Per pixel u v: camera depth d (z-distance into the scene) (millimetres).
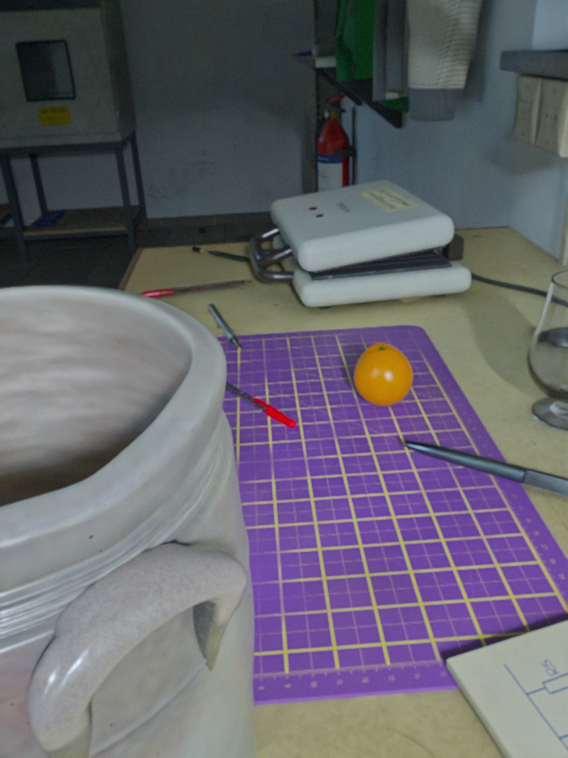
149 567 145
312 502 462
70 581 138
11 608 134
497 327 722
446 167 1419
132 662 154
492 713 308
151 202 4166
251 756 236
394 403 562
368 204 839
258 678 337
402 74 1188
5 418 255
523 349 670
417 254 826
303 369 646
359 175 2564
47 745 135
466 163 1287
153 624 139
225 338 721
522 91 930
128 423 255
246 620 204
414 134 1674
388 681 332
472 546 416
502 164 1103
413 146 1692
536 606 371
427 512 447
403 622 365
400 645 351
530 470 464
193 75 3864
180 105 3931
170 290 852
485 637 354
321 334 719
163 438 151
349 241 742
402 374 548
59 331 240
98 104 3335
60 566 135
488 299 797
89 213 3965
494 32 1100
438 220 750
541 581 387
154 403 243
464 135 1287
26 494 271
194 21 3744
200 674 176
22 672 138
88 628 134
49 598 137
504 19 1055
